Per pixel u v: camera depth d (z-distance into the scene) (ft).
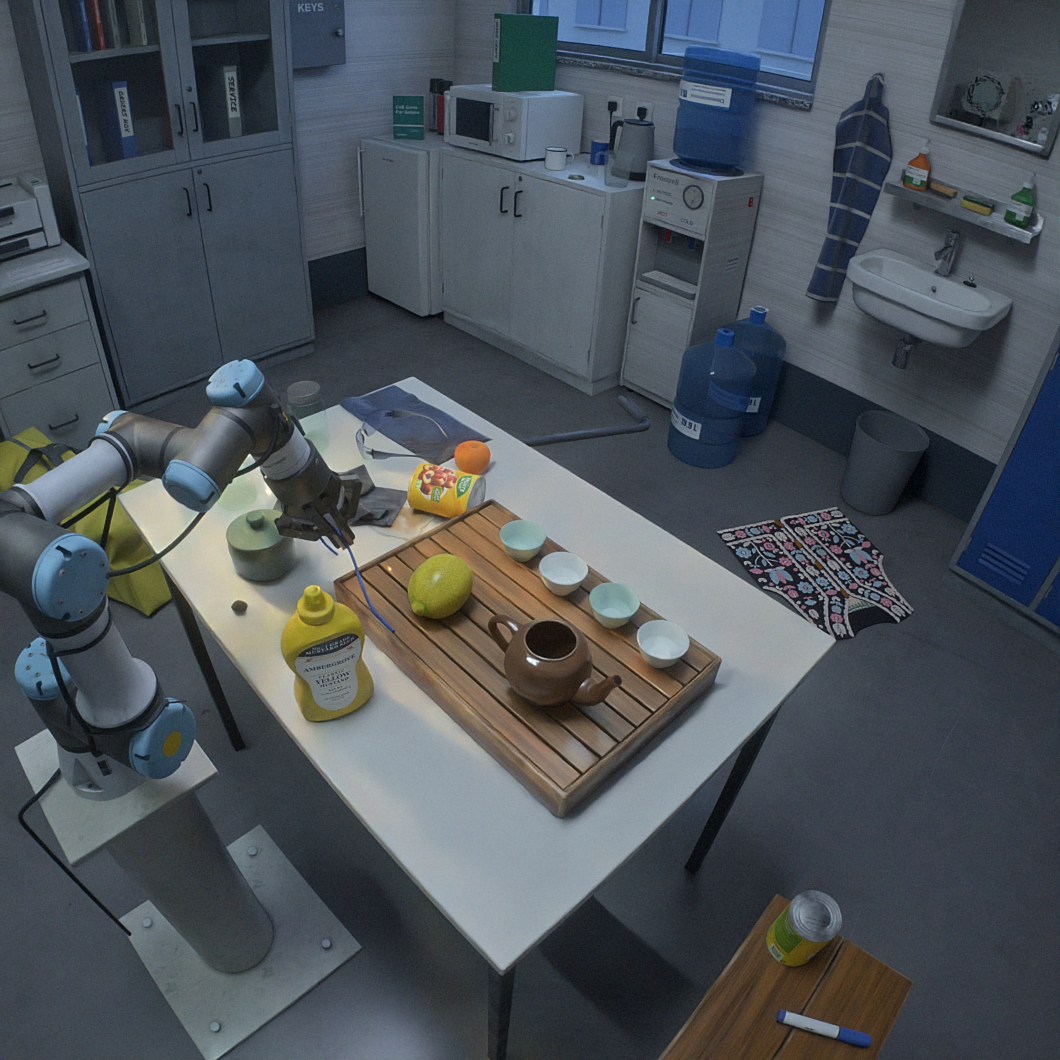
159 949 4.043
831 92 7.124
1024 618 6.735
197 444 2.330
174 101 7.145
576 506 3.956
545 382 10.127
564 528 3.805
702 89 7.196
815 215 7.996
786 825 5.127
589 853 2.437
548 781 2.474
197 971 3.974
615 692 2.810
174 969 3.959
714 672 2.956
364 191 10.980
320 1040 3.783
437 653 2.909
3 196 6.773
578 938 4.427
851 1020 2.762
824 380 8.918
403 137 10.342
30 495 2.010
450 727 2.817
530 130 8.832
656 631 2.974
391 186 10.429
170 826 2.936
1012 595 6.688
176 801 2.737
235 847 4.680
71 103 6.371
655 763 2.740
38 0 5.607
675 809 2.590
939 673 6.348
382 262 11.466
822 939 2.767
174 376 9.019
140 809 2.659
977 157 6.349
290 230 9.142
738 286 9.005
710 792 5.338
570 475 4.176
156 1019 3.729
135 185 7.362
